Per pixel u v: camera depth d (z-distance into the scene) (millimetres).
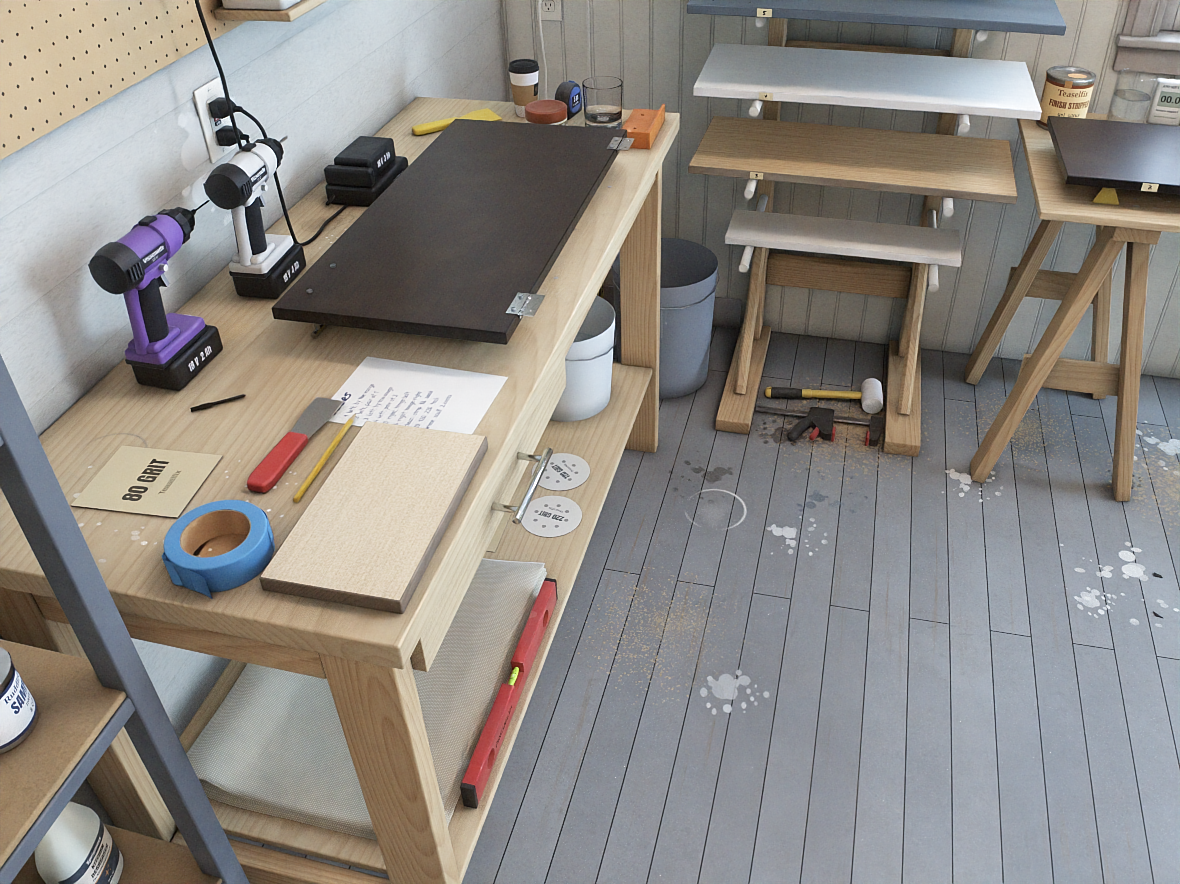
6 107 1126
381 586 1030
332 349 1423
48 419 1295
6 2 1102
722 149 2405
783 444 2646
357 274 1452
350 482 1161
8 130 1134
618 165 1914
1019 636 2112
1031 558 2293
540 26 2593
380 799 1247
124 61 1303
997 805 1801
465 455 1196
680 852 1747
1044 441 2631
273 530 1128
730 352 2997
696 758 1899
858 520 2409
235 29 1568
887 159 2342
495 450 1233
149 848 1230
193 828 1131
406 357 1402
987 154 2359
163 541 1117
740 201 2855
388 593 1022
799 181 2285
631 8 2602
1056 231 2513
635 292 2347
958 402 2776
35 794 885
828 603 2201
